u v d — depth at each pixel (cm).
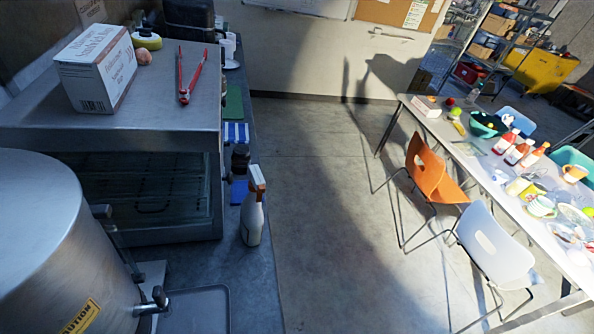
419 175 172.2
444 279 181.7
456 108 204.0
